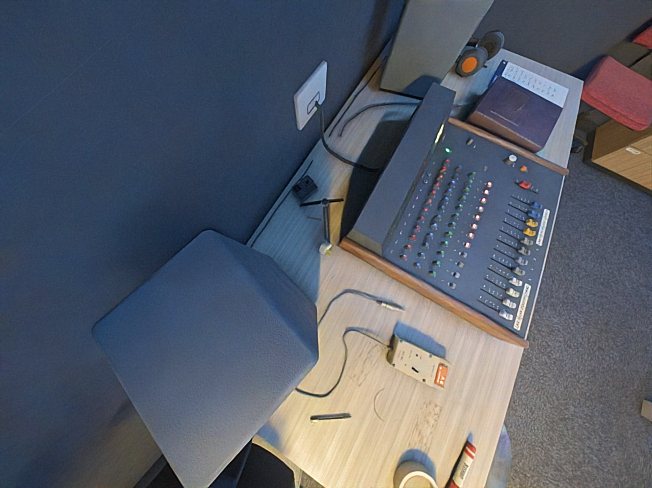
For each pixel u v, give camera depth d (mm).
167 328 175
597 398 998
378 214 362
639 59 1079
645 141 1105
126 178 187
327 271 473
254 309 178
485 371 410
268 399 159
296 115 409
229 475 399
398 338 407
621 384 1013
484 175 469
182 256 193
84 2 114
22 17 99
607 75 1035
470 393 399
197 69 193
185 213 278
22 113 115
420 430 383
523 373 1040
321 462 371
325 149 572
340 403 398
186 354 169
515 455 940
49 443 262
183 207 269
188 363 167
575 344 1074
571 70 1275
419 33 462
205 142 246
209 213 325
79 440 317
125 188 190
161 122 189
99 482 460
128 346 171
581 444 944
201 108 218
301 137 493
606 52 1130
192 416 156
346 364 418
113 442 424
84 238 180
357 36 477
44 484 292
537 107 521
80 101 134
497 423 383
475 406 392
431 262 411
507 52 686
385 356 421
